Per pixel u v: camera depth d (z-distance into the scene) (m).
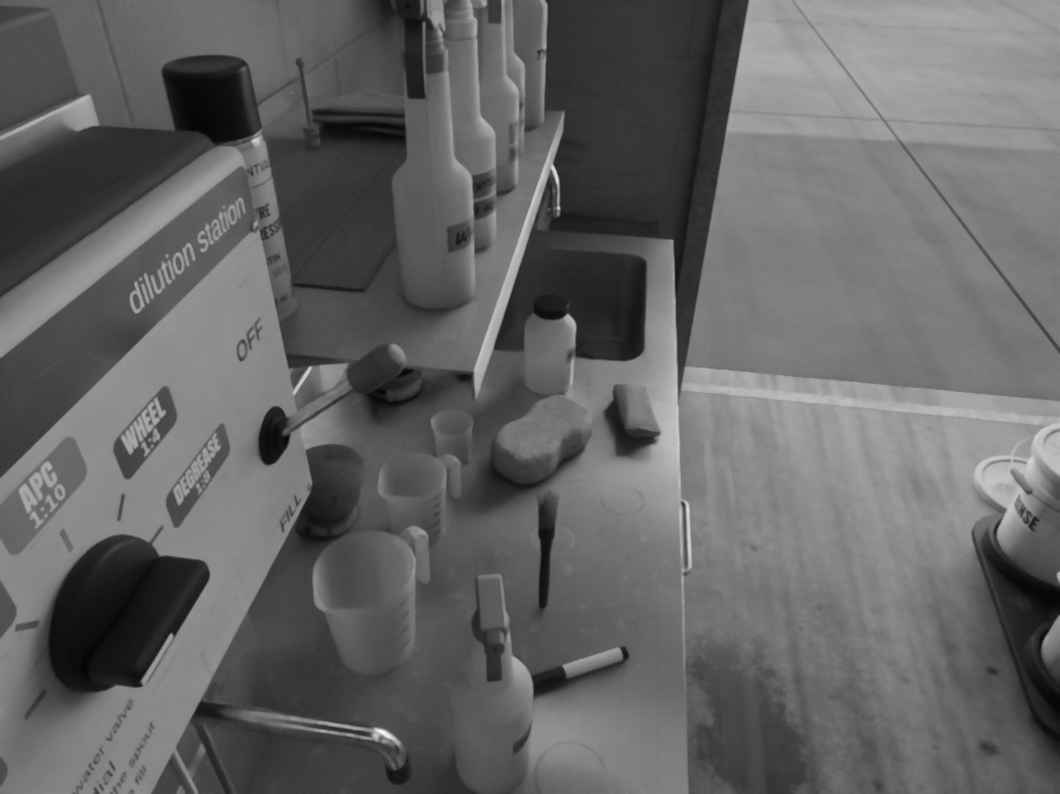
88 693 0.363
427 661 0.967
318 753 0.869
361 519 1.162
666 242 1.956
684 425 2.795
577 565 1.096
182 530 0.432
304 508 1.096
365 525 1.152
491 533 1.143
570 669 0.942
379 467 1.256
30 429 0.309
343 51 1.373
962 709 1.906
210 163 0.435
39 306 0.310
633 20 2.150
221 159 0.442
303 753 0.869
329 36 1.304
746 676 1.970
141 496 0.390
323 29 1.276
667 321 1.643
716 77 2.143
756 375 3.058
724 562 2.276
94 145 0.435
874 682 1.962
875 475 2.594
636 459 1.282
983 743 1.835
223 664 0.748
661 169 2.391
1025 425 2.827
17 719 0.318
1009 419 2.852
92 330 0.340
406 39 0.537
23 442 0.306
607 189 2.455
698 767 1.777
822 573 2.248
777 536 2.363
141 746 0.412
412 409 1.382
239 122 0.564
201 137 0.456
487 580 0.688
